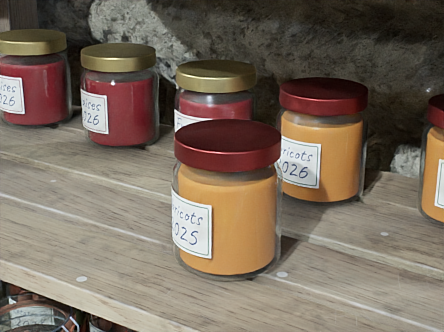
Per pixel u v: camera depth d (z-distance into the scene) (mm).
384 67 749
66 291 549
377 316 519
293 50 798
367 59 758
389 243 612
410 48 745
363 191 712
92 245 602
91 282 548
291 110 655
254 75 727
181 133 550
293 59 800
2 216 652
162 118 957
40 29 902
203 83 705
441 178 621
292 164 666
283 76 819
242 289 541
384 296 535
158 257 584
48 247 599
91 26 949
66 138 844
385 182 733
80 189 708
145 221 645
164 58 902
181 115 728
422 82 739
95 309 538
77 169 756
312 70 790
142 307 517
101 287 542
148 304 521
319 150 651
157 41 893
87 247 599
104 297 531
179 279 553
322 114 643
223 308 517
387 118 789
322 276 560
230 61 765
